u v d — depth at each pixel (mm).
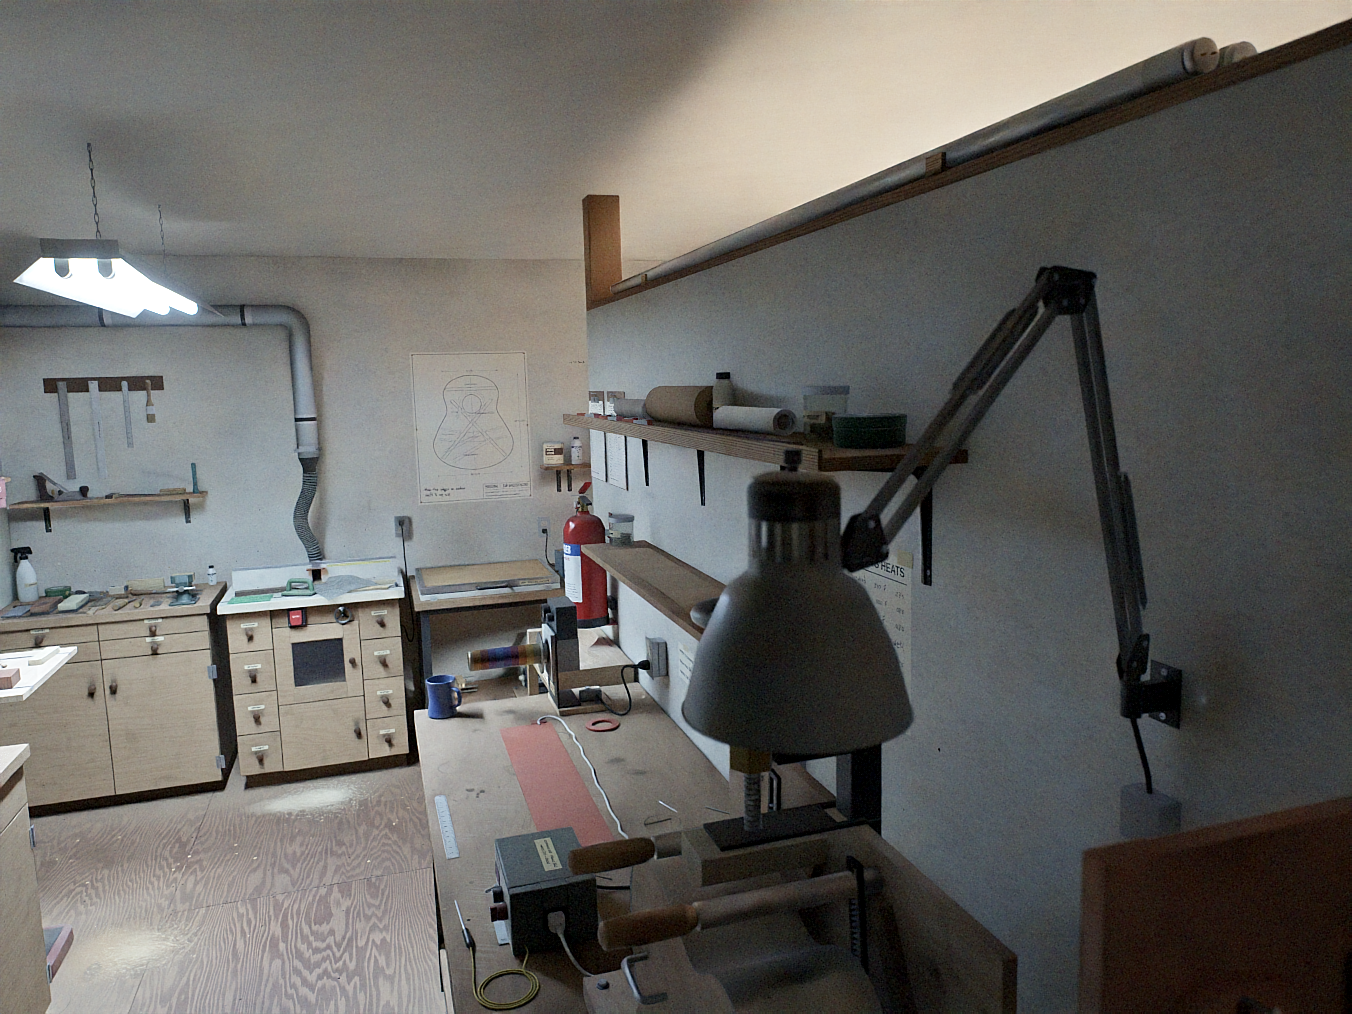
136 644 4184
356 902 3424
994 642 1267
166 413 4602
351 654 4442
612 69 2005
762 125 2485
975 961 878
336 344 4803
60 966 3089
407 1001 2865
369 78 2020
